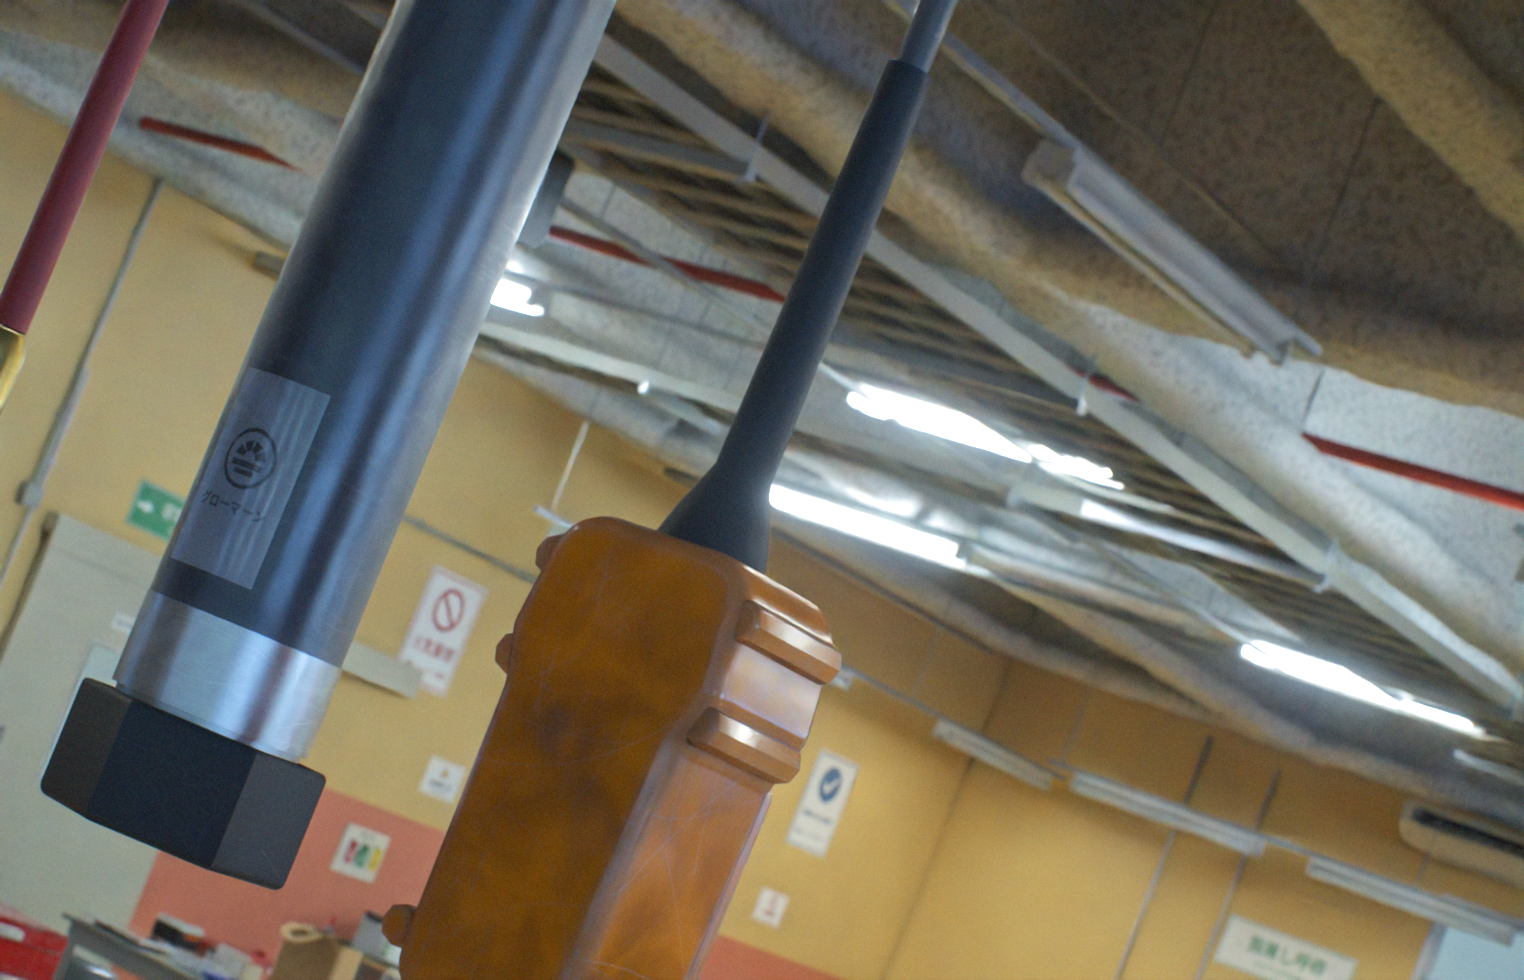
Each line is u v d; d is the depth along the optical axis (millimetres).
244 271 16001
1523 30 8152
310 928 13270
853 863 21166
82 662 15738
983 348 10456
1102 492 12220
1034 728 21721
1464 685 13662
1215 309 8503
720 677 807
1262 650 15113
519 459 17836
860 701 20787
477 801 832
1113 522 12466
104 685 912
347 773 17409
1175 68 9706
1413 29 7532
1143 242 8161
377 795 17626
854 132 8889
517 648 840
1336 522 11688
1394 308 8960
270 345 914
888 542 16866
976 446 17021
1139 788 21186
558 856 813
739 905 20343
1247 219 9416
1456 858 19337
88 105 1018
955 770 21799
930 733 21469
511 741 832
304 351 908
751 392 846
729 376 15155
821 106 8765
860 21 8996
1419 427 12030
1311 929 20273
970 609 20985
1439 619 12978
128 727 892
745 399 846
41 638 15508
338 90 11332
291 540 902
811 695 837
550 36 921
